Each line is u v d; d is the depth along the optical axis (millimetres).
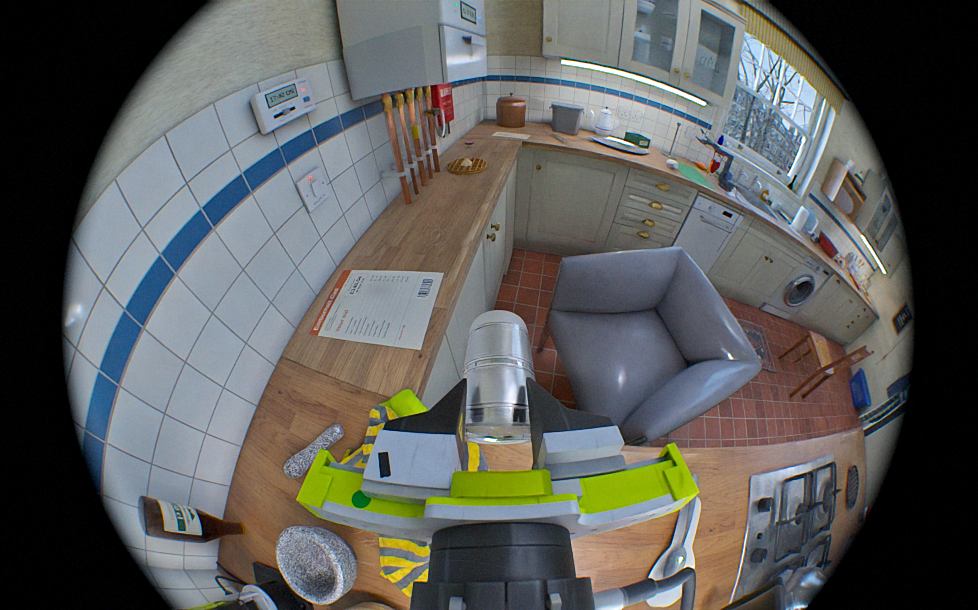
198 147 160
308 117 368
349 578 202
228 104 170
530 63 1160
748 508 244
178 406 206
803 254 962
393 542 281
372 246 685
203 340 272
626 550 267
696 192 1134
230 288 324
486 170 957
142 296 133
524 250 2012
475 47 471
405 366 472
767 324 1538
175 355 208
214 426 286
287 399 425
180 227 186
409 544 271
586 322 1044
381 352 490
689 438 1123
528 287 1785
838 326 1090
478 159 1009
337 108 434
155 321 164
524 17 857
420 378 458
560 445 102
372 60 367
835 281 847
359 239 711
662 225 1423
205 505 207
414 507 86
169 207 151
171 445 172
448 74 407
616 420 818
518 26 927
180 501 148
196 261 236
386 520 79
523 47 1065
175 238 181
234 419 341
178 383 212
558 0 588
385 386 449
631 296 961
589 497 88
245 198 306
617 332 980
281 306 470
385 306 554
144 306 139
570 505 69
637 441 580
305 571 204
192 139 140
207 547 159
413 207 798
